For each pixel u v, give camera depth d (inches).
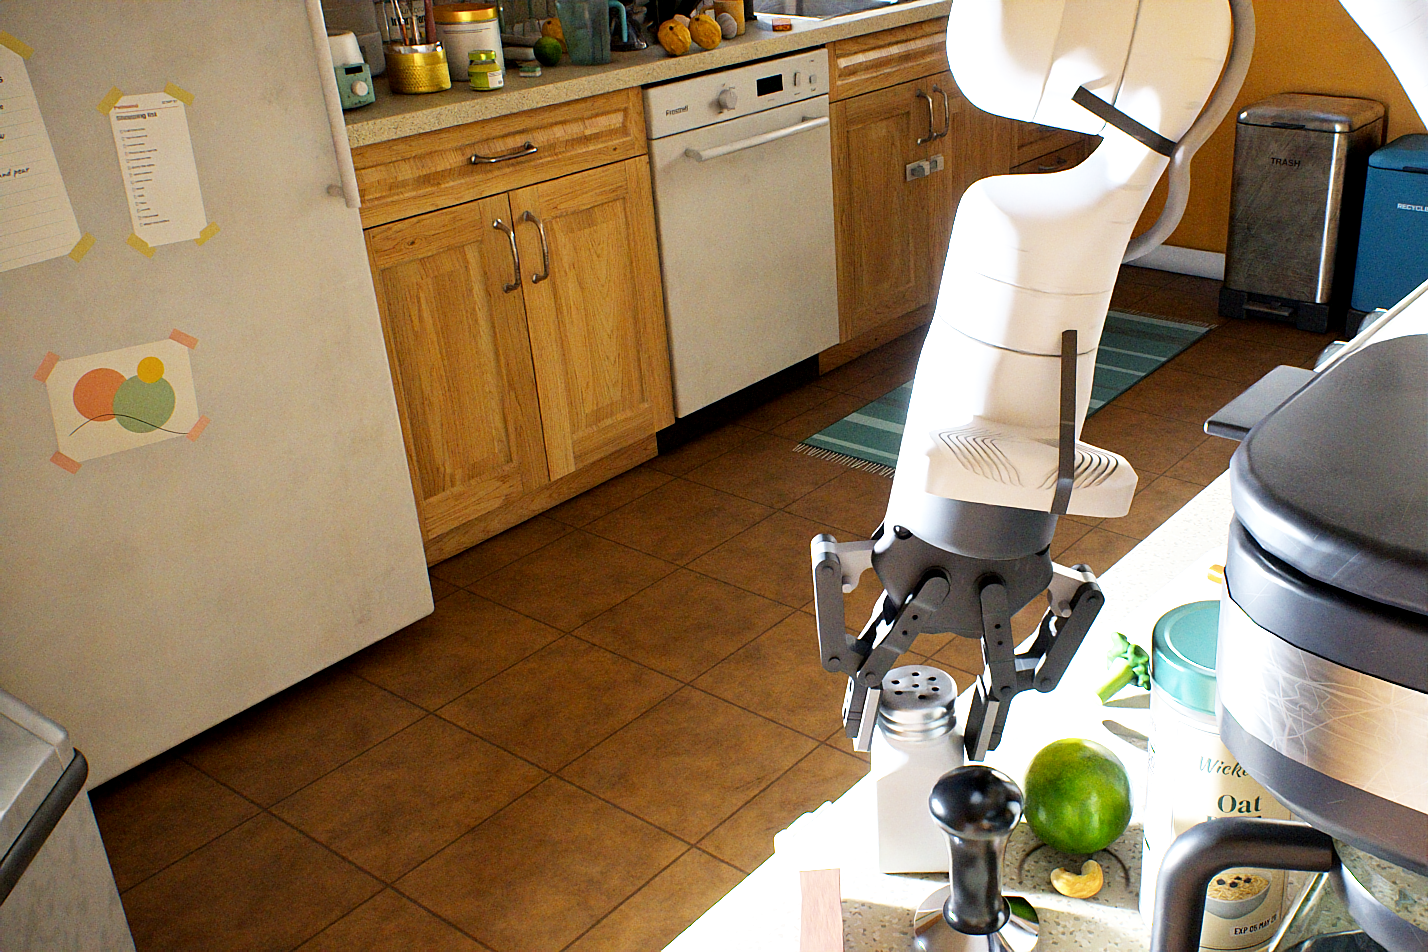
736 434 137.90
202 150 83.97
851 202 144.59
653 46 124.18
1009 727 32.30
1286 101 156.73
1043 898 27.30
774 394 145.45
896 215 150.98
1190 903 19.45
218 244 85.98
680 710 96.13
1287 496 15.24
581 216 116.16
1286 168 154.03
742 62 129.45
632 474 130.28
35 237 77.83
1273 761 15.98
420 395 107.33
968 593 25.47
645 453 132.25
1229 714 16.62
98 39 78.22
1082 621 25.94
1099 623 36.24
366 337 95.48
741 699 97.09
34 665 83.24
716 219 128.04
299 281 90.69
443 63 106.26
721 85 124.47
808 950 25.38
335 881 82.08
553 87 108.88
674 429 134.51
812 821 29.75
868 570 112.80
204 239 85.15
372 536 99.54
